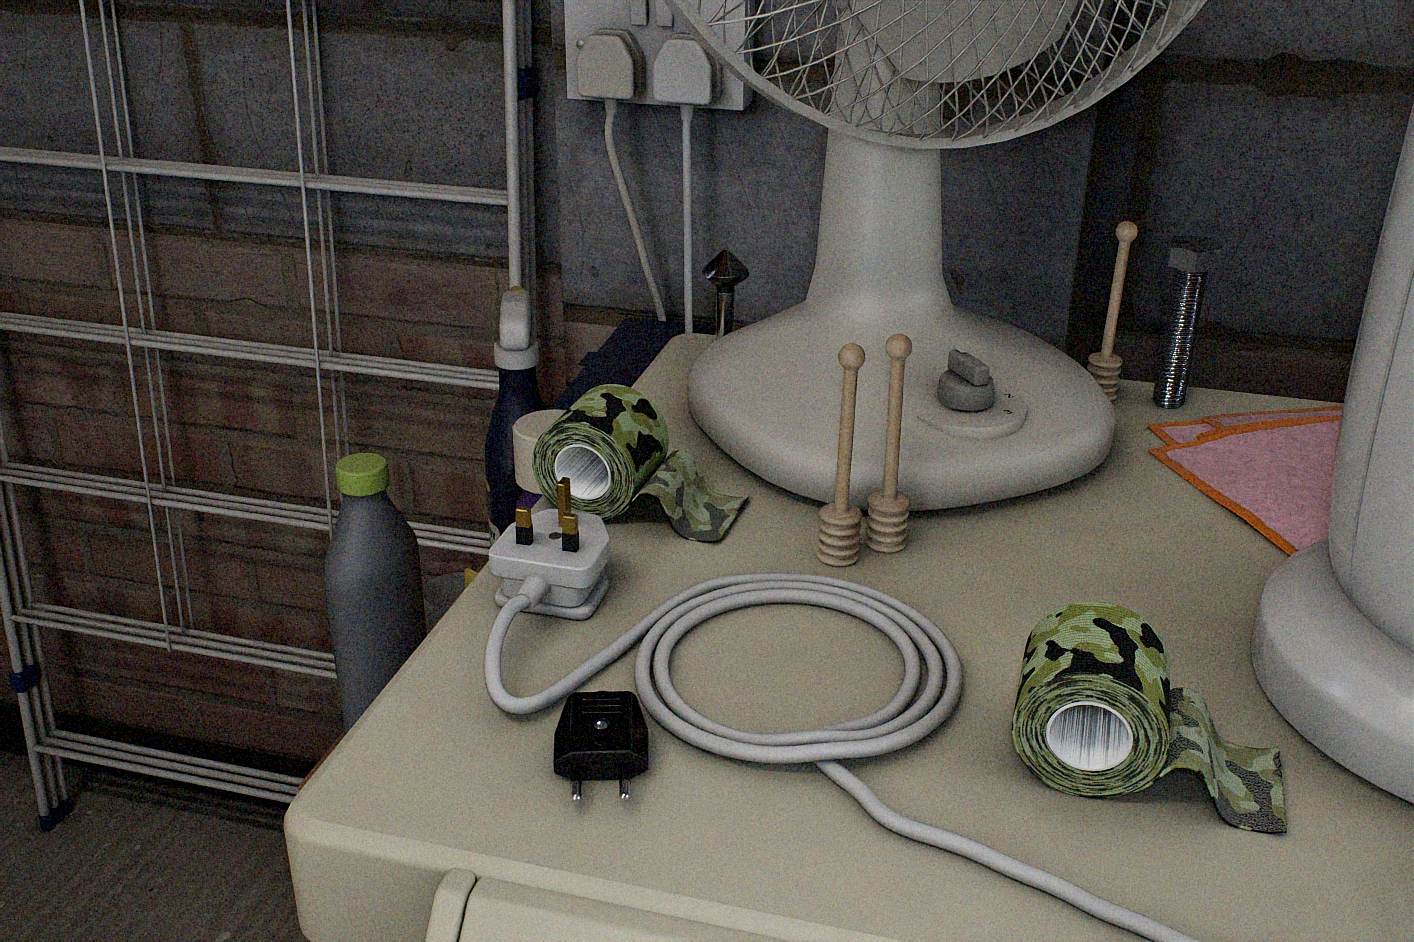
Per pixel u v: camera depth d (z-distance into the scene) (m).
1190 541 0.686
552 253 1.326
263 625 1.636
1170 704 0.528
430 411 1.442
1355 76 1.077
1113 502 0.722
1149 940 0.448
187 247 1.434
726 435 0.748
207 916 1.595
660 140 1.140
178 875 1.654
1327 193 1.119
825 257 0.781
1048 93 1.044
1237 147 1.122
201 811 1.756
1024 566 0.662
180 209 1.416
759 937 0.453
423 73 1.281
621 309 1.216
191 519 1.594
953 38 0.673
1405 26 1.053
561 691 0.556
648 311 1.210
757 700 0.563
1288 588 0.570
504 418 1.173
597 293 1.215
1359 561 0.524
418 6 1.254
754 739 0.527
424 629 0.997
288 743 1.711
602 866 0.476
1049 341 1.126
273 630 1.635
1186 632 0.612
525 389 1.169
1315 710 0.527
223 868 1.665
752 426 0.730
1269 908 0.462
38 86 1.397
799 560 0.665
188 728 1.747
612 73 1.058
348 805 0.503
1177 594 0.641
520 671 0.579
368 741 0.536
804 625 0.614
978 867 0.478
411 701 0.560
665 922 0.458
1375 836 0.494
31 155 1.387
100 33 1.352
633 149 1.149
